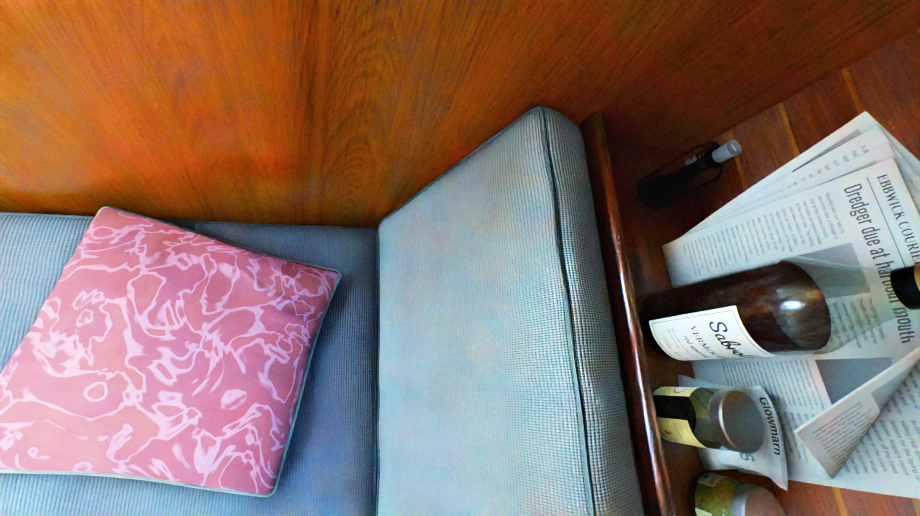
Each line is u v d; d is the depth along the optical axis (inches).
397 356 24.33
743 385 17.13
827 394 14.52
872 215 13.46
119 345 19.95
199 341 21.45
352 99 16.97
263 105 16.79
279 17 12.88
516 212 17.32
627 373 16.41
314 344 25.32
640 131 21.78
